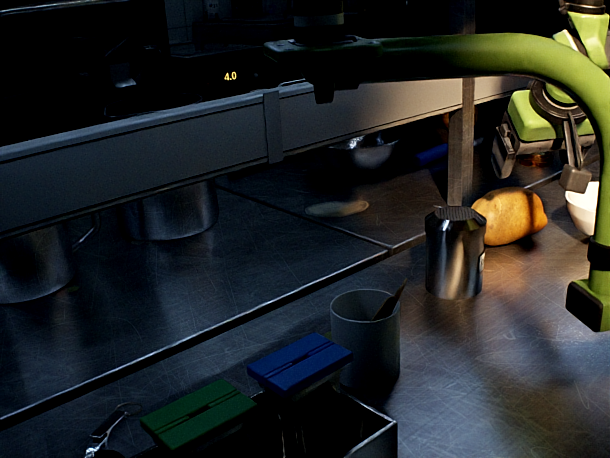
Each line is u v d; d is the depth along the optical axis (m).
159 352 0.688
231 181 1.228
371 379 0.594
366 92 0.822
